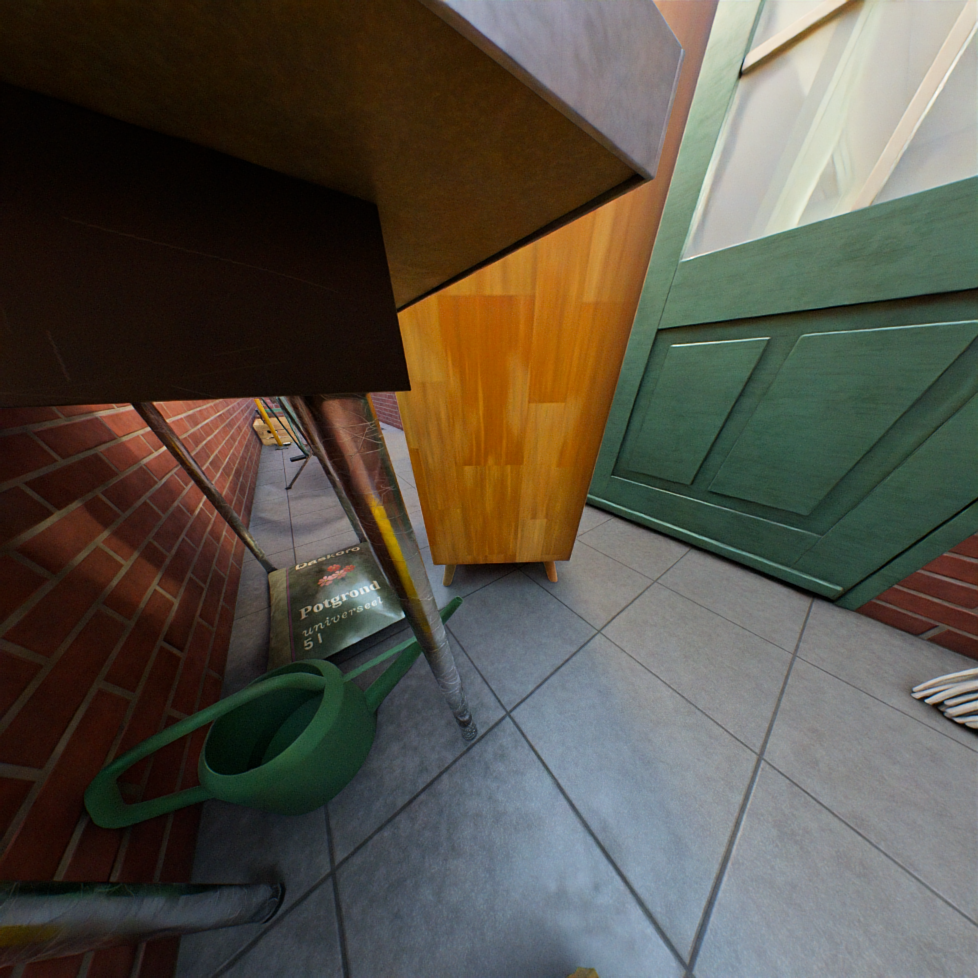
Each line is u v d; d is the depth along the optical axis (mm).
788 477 698
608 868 337
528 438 482
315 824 373
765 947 289
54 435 436
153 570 507
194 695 465
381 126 59
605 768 422
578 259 335
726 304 665
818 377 598
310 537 1045
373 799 394
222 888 254
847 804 384
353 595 683
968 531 522
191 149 62
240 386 87
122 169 59
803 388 621
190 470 605
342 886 327
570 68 51
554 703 507
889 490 578
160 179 62
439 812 382
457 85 51
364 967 282
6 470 345
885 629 644
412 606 208
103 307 66
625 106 60
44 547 346
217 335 79
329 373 99
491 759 434
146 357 73
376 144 63
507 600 740
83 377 69
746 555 819
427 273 143
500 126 59
